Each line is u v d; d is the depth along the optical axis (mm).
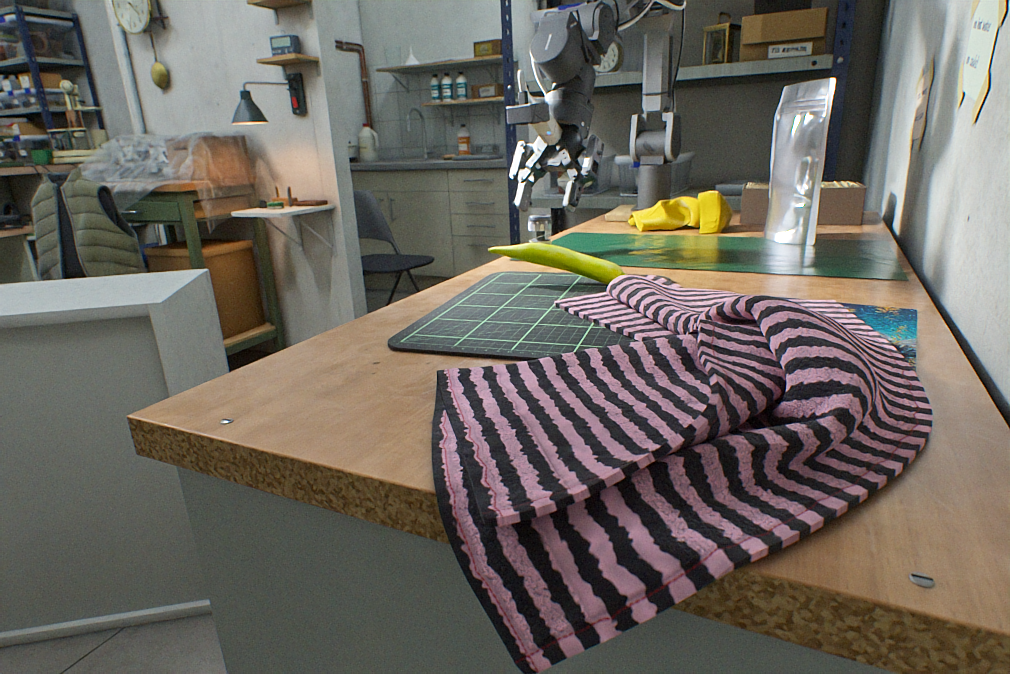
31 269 2765
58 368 1237
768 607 241
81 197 2521
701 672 276
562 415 359
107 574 1392
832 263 744
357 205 3389
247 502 393
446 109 4434
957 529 257
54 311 1187
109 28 4241
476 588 272
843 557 244
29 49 4089
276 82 2709
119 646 1365
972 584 227
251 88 2782
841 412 294
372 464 331
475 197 3899
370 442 355
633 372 412
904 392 376
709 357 341
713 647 269
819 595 230
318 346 529
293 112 2690
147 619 1426
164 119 3089
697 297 566
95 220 2522
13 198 3852
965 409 362
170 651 1345
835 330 350
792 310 359
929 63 825
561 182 1893
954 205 584
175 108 3031
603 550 256
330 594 383
